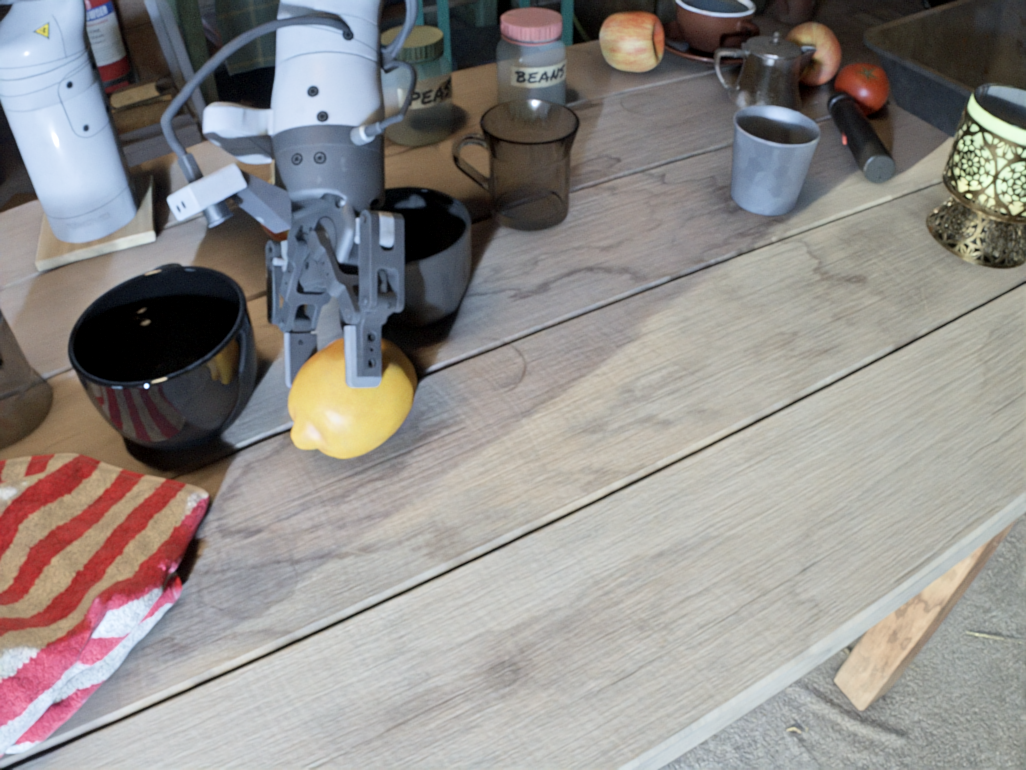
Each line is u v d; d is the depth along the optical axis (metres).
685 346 0.630
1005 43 1.790
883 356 0.626
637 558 0.502
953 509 0.517
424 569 0.500
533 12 0.834
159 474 0.555
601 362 0.619
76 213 0.716
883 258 0.708
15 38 0.598
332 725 0.433
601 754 0.418
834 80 0.976
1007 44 1.790
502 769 0.415
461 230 0.637
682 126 0.878
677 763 1.173
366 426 0.521
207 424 0.532
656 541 0.510
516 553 0.507
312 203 0.514
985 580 1.358
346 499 0.537
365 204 0.508
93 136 0.680
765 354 0.622
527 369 0.616
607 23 0.937
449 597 0.487
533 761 0.417
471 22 3.113
